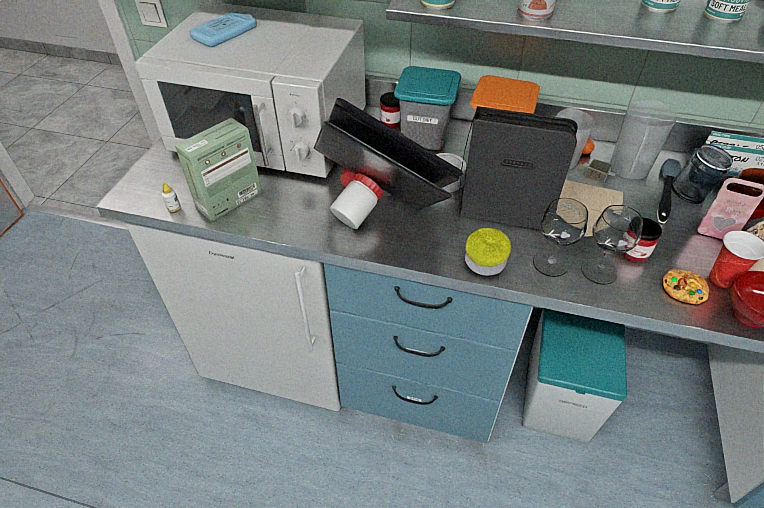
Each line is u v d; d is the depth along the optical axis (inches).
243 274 56.37
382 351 58.90
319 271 52.67
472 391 59.84
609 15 44.79
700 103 54.74
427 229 50.18
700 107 55.03
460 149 58.52
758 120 54.41
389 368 61.08
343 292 53.06
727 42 41.49
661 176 55.29
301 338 62.55
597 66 54.85
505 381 56.65
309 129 50.49
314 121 49.67
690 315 43.41
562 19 44.31
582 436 71.54
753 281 43.47
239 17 54.43
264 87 48.45
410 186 44.92
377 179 48.14
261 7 60.05
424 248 48.53
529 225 49.92
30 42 145.59
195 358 73.97
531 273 46.48
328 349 62.76
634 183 54.55
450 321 51.79
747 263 42.37
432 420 67.29
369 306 53.57
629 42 42.42
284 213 51.72
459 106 61.20
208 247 54.60
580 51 54.24
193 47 52.08
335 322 57.28
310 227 50.41
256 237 49.55
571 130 43.00
